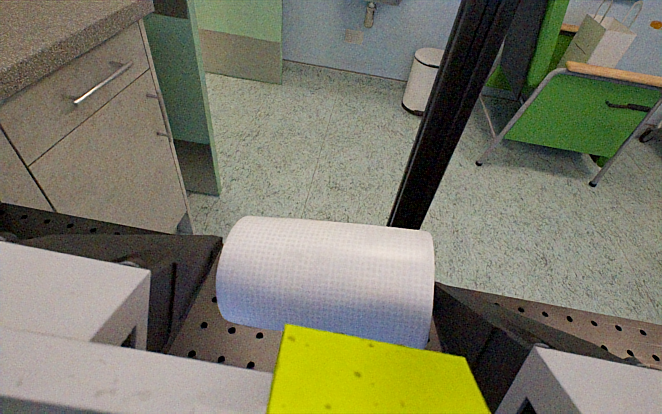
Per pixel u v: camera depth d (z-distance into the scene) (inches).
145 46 36.66
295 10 90.24
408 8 86.22
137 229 14.80
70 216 14.88
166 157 44.98
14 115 24.03
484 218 69.00
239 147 75.80
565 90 66.86
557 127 72.20
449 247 62.66
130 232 14.66
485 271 59.79
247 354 11.75
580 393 2.72
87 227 14.58
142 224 42.31
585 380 2.87
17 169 24.97
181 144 57.24
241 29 87.85
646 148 96.02
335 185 70.76
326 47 95.58
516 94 73.25
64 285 2.48
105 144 33.41
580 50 72.84
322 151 78.21
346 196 68.87
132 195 39.21
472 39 6.17
